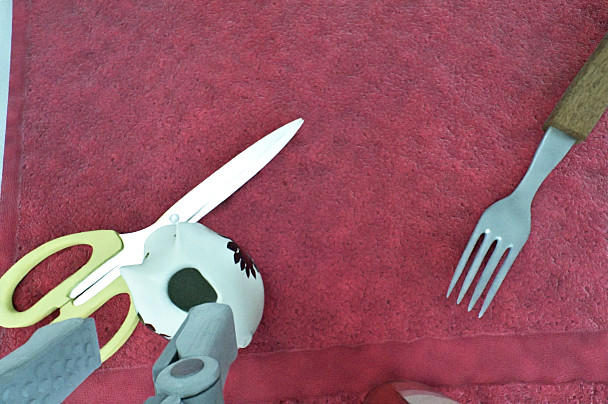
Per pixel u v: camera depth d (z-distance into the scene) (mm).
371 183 208
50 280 200
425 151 212
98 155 218
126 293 197
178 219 200
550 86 219
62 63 233
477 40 228
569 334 186
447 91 221
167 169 214
